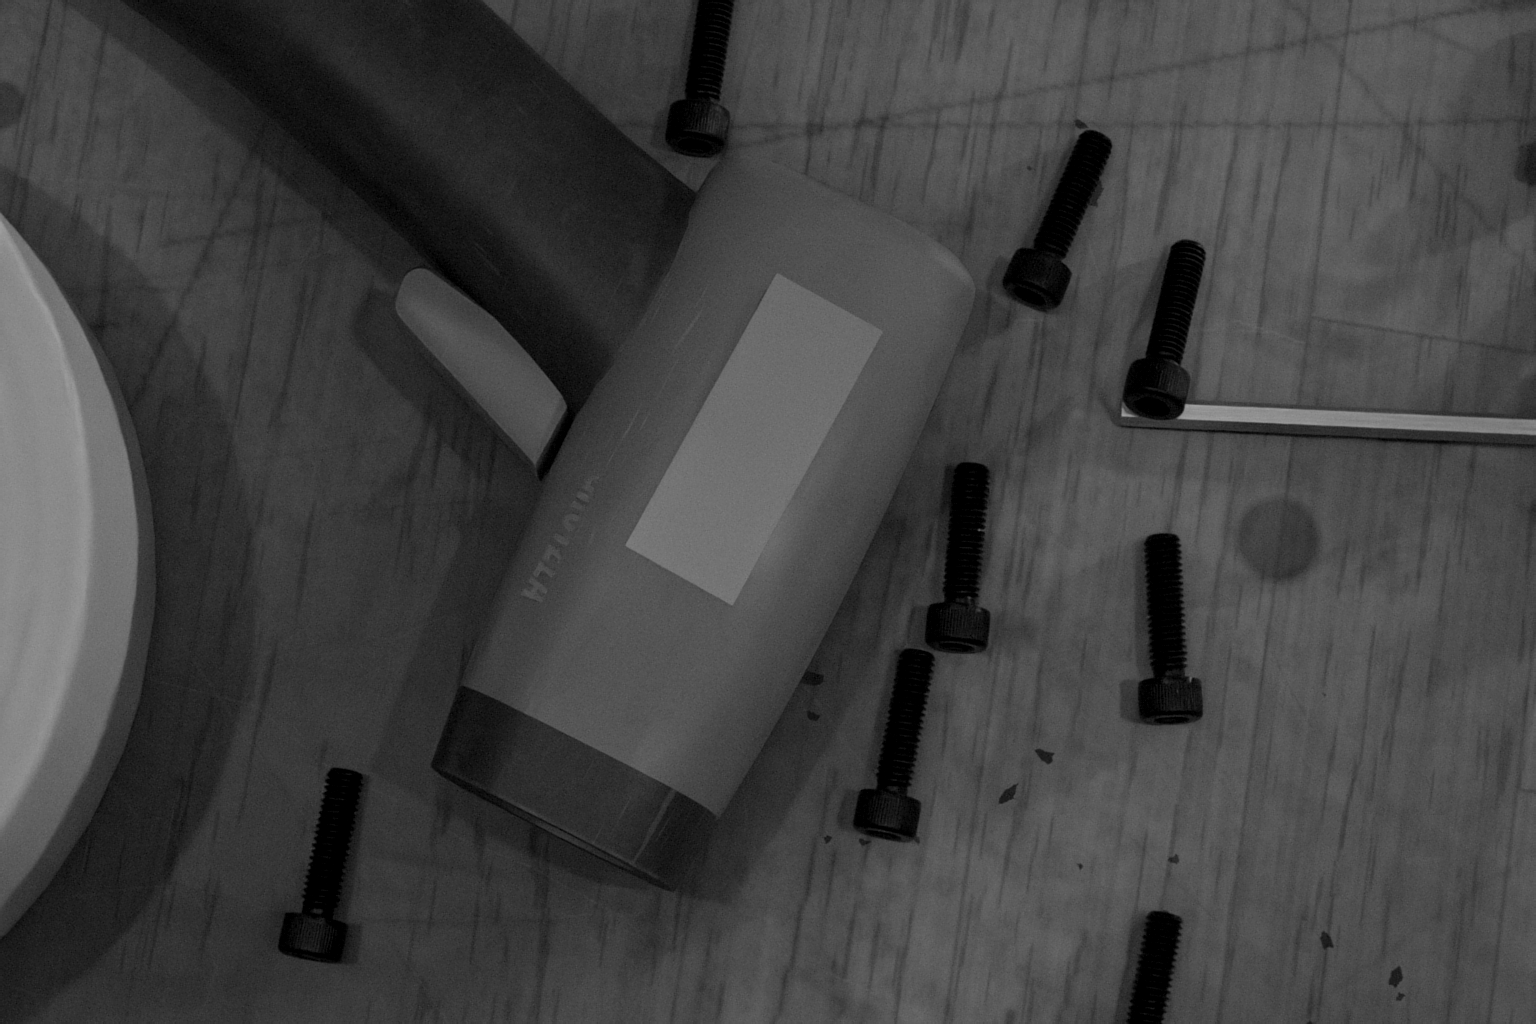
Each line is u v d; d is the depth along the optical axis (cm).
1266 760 50.8
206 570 51.1
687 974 50.2
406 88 48.7
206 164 52.0
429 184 48.6
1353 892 50.5
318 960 49.9
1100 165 51.7
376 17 48.9
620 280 48.3
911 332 48.0
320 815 50.5
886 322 47.8
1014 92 52.3
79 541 45.7
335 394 51.5
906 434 48.2
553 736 46.7
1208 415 51.1
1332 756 50.8
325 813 50.0
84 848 50.4
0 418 46.0
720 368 47.6
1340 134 52.3
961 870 50.5
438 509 51.2
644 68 52.3
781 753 50.7
